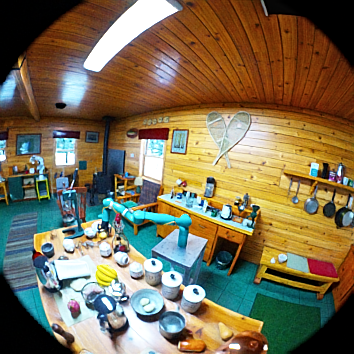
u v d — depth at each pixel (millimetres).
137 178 3373
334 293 695
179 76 1421
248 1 246
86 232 1000
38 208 2372
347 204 986
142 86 1754
